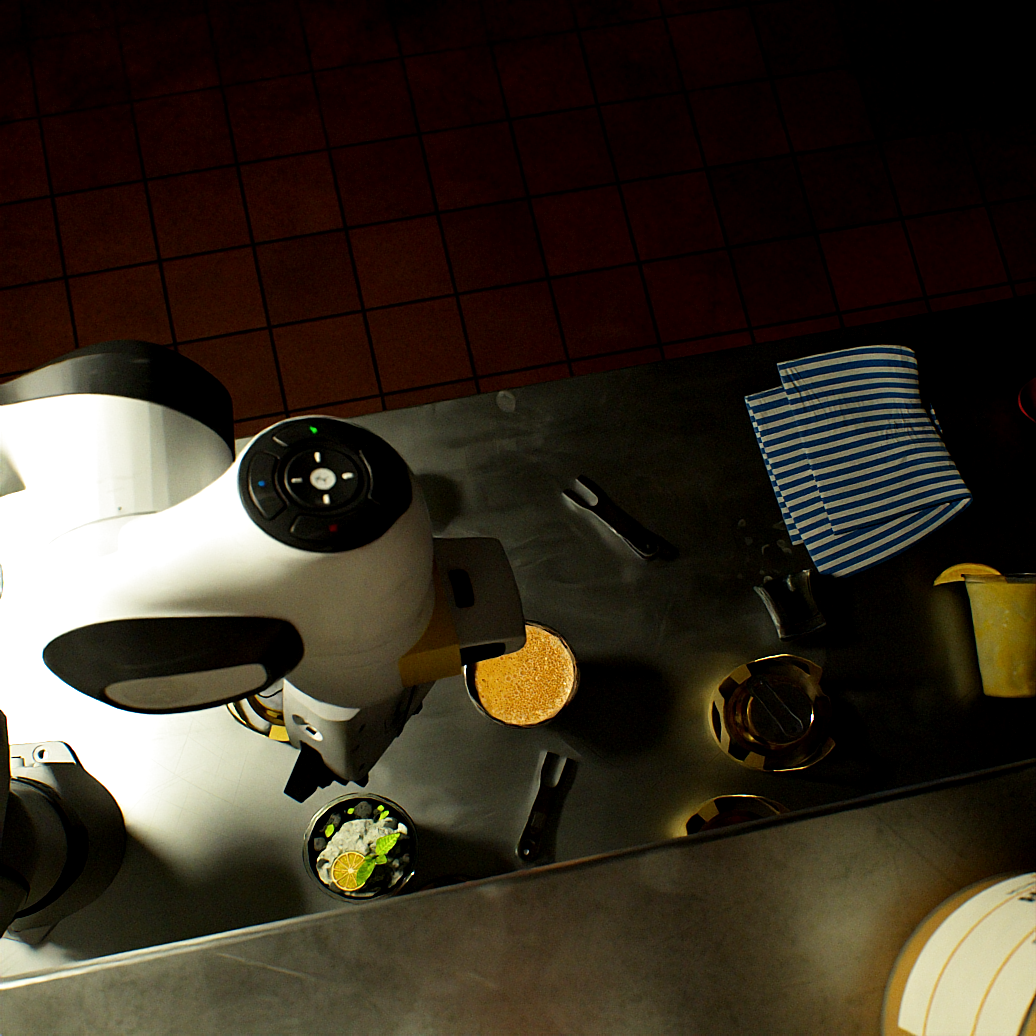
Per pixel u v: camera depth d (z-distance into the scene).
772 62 2.471
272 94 2.403
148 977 0.620
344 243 2.357
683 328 2.362
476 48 2.443
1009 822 0.657
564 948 0.634
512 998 0.628
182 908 1.274
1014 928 0.547
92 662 0.607
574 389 1.394
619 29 2.467
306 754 0.812
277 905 1.280
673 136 2.431
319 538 0.585
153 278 2.326
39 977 0.618
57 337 2.296
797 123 2.451
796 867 0.647
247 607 0.612
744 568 1.368
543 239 2.379
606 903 0.639
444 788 1.310
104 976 0.619
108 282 2.320
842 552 1.375
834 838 0.651
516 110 2.424
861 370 1.406
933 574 1.378
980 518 1.392
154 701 0.643
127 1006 0.617
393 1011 0.624
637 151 2.422
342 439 0.609
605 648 1.344
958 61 2.494
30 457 0.654
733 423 1.396
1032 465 1.406
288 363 2.310
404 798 1.306
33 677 1.307
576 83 2.441
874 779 1.335
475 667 1.227
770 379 1.408
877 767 1.337
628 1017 0.629
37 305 2.305
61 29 2.405
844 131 2.453
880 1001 0.637
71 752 1.287
